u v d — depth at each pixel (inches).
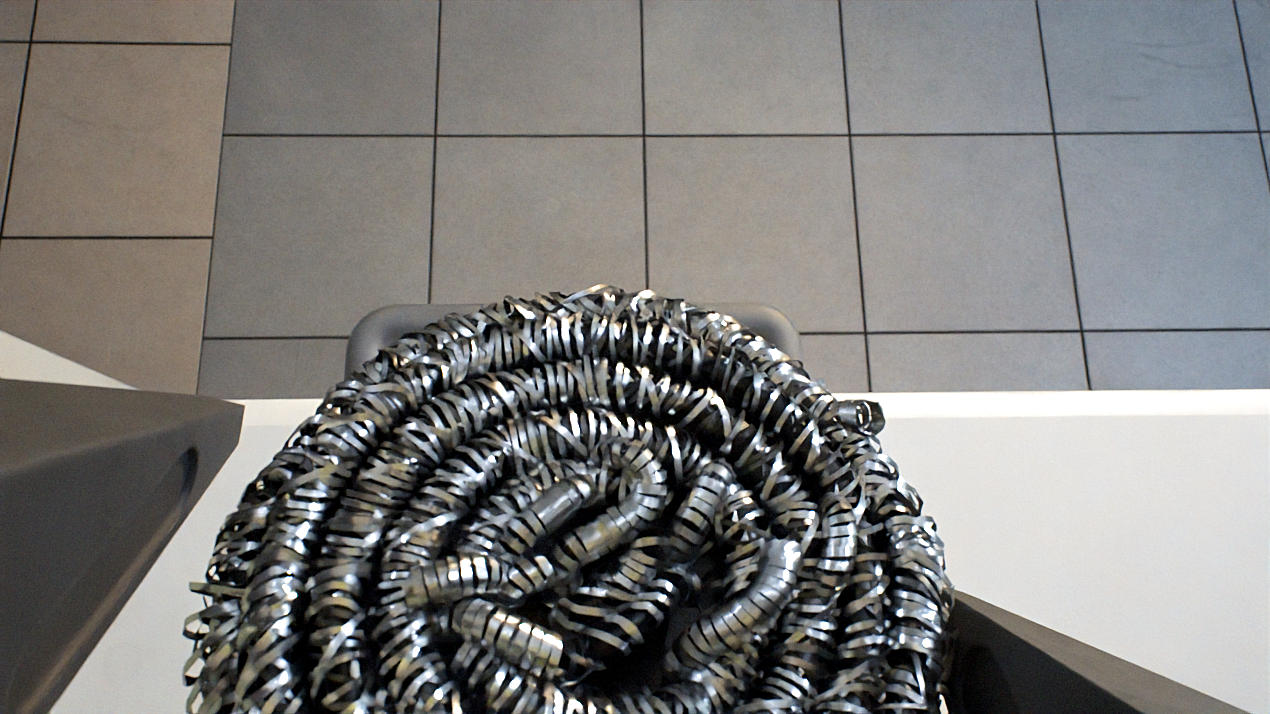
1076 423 15.44
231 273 50.61
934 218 52.62
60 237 50.86
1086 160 53.77
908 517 3.89
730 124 53.71
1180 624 14.68
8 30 53.79
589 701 3.42
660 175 52.80
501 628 3.43
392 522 3.62
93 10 54.28
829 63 54.89
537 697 3.40
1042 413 15.48
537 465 3.80
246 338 49.77
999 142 53.92
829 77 54.66
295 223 51.43
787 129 53.74
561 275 51.13
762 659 3.86
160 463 3.17
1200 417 15.52
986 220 52.68
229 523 3.60
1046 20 56.01
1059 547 14.92
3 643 2.41
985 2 56.20
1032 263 52.10
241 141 52.55
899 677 3.69
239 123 52.81
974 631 3.98
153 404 3.46
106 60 53.52
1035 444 15.33
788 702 3.49
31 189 51.46
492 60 54.28
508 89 53.85
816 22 55.55
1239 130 54.54
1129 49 55.67
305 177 52.12
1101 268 52.14
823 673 3.61
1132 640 14.60
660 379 4.12
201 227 51.19
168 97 53.06
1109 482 15.21
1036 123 54.29
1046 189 53.25
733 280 51.36
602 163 52.87
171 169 51.98
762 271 51.53
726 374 4.02
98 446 2.64
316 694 3.47
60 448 2.49
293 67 53.78
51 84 53.05
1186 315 51.59
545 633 3.43
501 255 51.32
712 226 52.12
